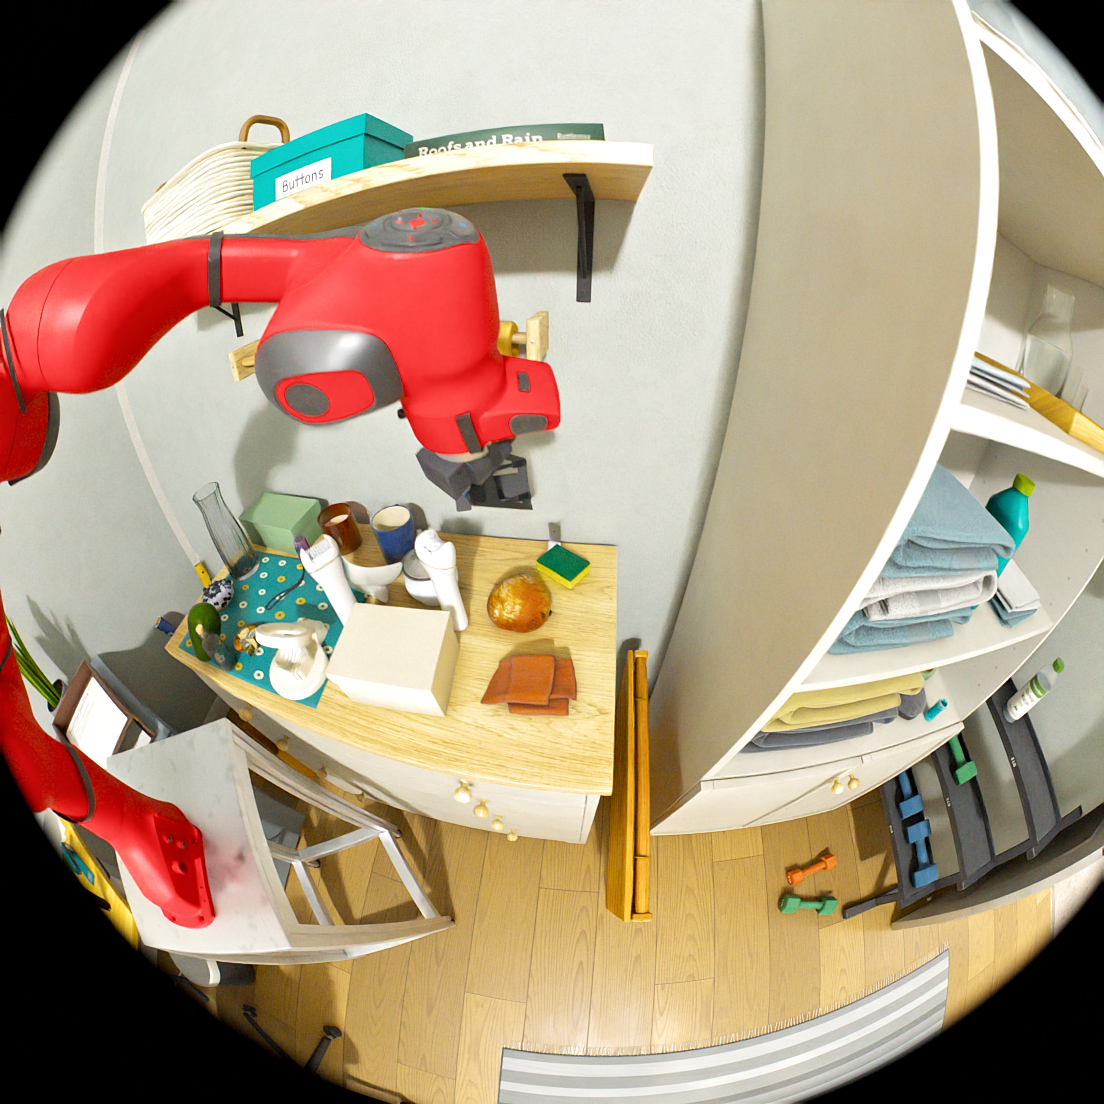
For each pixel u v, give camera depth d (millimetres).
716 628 586
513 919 664
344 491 757
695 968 507
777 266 391
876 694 454
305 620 518
